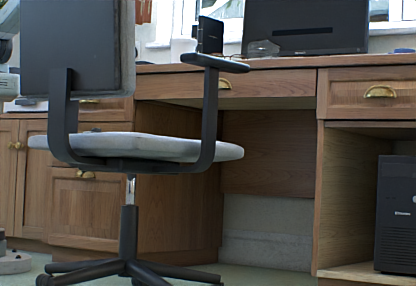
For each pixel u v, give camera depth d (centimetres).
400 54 227.5
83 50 197.4
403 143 299.6
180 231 309.9
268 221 329.7
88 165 214.6
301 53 300.9
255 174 324.9
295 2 305.0
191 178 315.6
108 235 286.6
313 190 310.3
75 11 199.1
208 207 326.7
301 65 244.9
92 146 202.0
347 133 260.2
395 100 230.3
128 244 218.7
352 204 265.5
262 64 252.5
